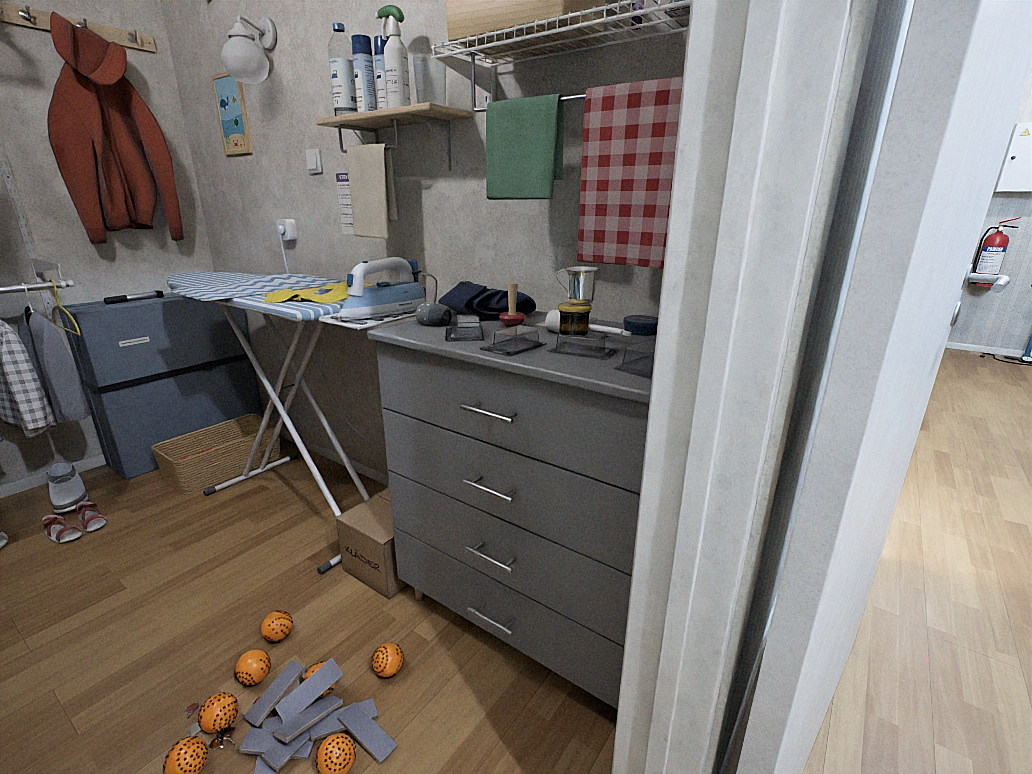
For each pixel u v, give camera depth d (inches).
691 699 25.81
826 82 15.86
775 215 17.68
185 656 53.75
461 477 47.78
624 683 28.27
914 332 21.71
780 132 16.92
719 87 17.59
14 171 76.14
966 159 20.06
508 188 48.45
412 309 57.42
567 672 46.66
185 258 97.06
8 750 44.52
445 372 45.05
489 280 61.20
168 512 78.65
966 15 13.83
